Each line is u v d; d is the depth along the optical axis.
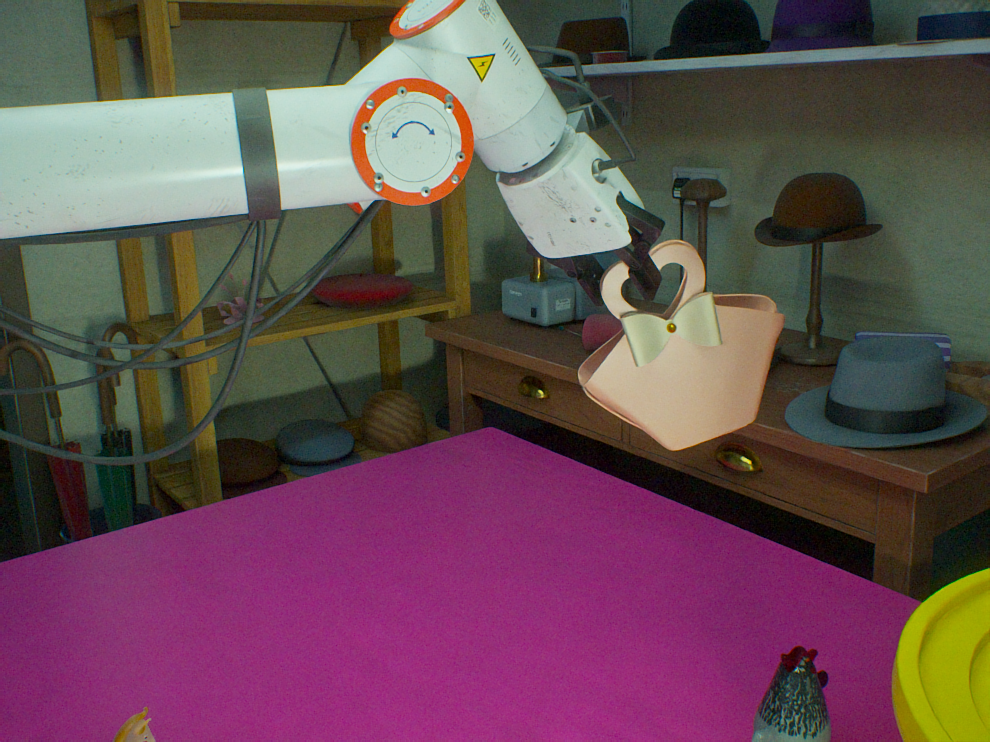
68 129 0.569
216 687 1.153
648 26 2.373
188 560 1.477
